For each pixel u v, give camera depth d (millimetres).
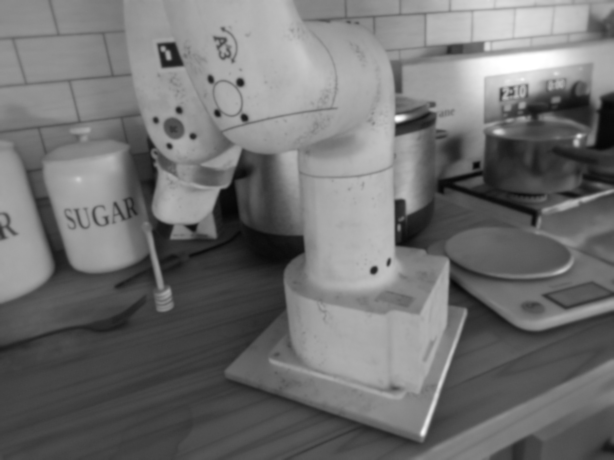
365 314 342
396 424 331
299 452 327
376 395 360
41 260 614
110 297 574
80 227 610
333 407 354
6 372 445
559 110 1055
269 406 372
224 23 227
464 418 343
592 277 490
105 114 736
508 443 358
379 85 317
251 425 354
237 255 665
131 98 745
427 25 930
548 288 477
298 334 394
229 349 450
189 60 251
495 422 341
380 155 340
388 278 379
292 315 395
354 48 290
